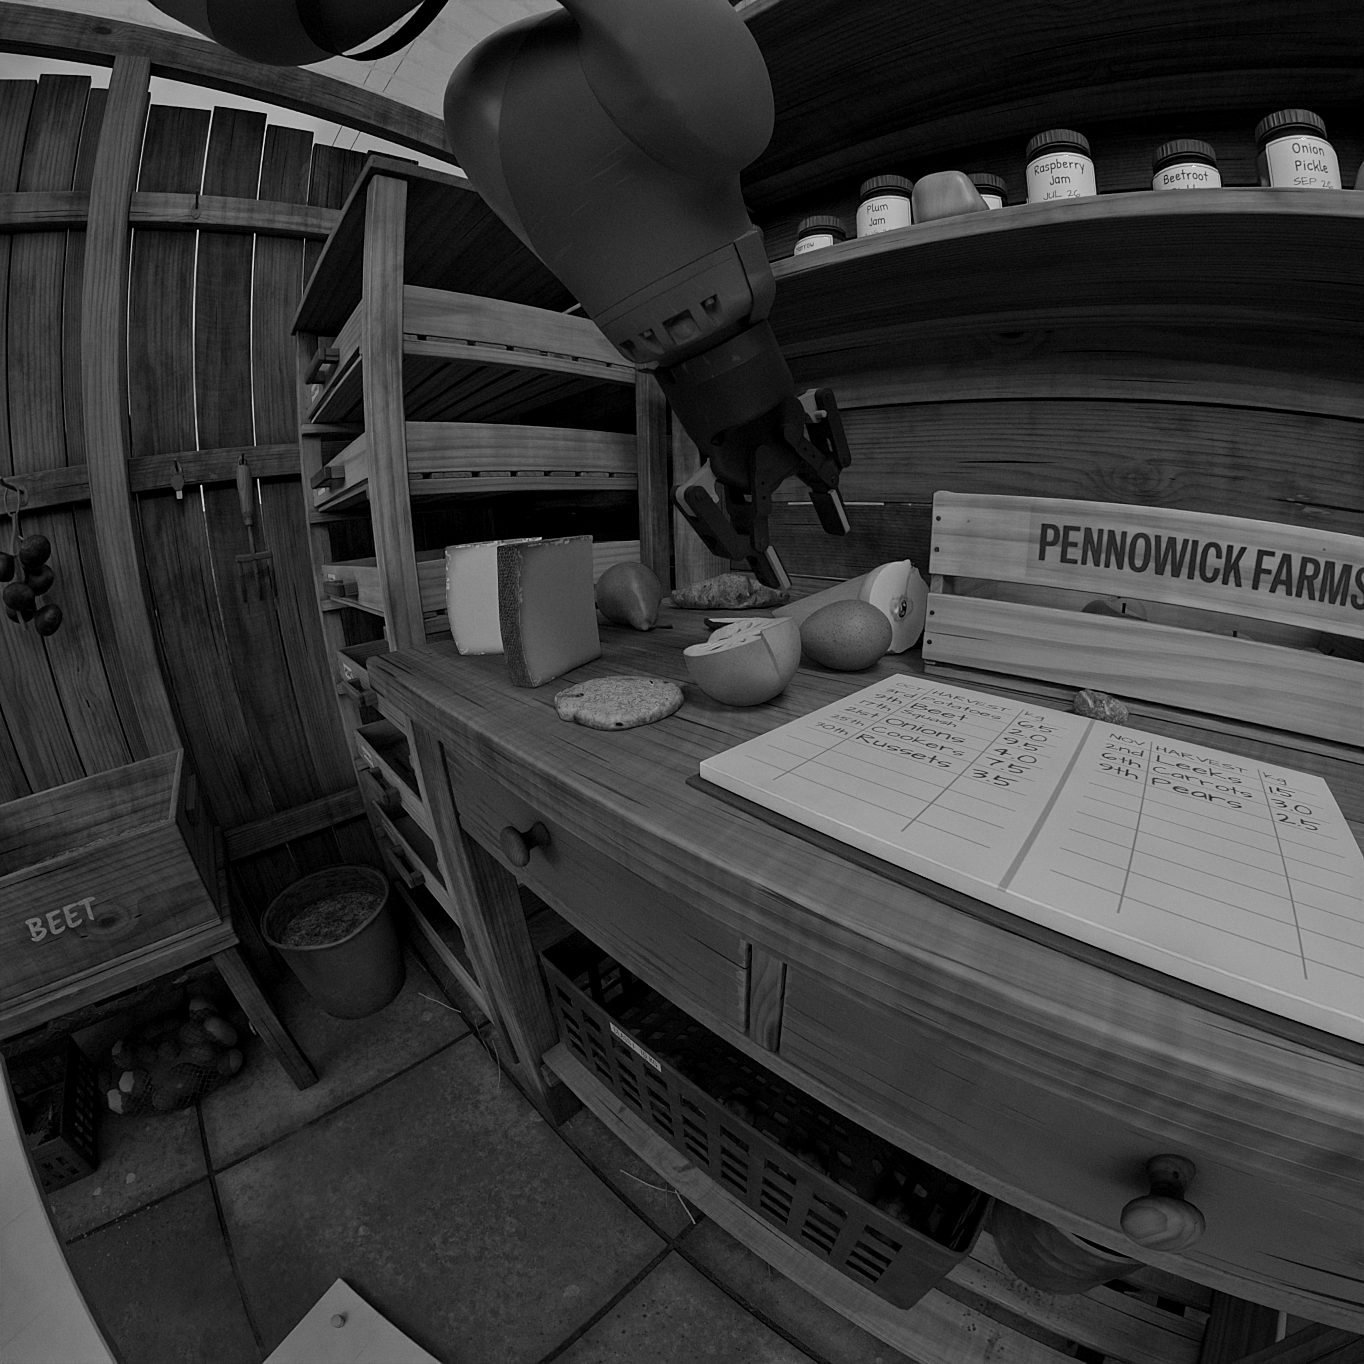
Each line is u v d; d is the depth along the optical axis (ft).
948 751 0.845
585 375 2.520
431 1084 2.683
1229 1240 0.373
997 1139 0.619
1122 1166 0.485
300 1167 1.964
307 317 2.490
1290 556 0.759
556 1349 1.386
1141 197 0.821
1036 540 1.114
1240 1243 0.361
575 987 1.971
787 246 2.330
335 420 2.917
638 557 3.098
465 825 1.774
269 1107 2.258
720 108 0.490
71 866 1.483
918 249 1.257
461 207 1.768
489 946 2.013
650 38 0.392
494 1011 2.728
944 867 0.560
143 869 1.762
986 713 1.006
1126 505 0.964
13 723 1.939
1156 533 0.937
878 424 2.347
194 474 2.575
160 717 2.614
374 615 3.932
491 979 2.196
